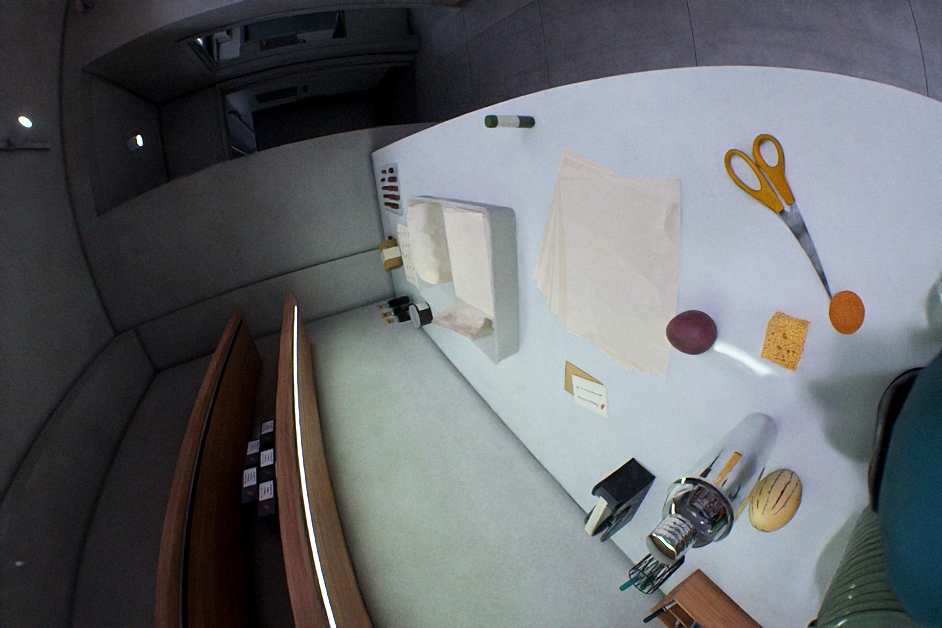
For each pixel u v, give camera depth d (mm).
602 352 573
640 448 529
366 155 1800
